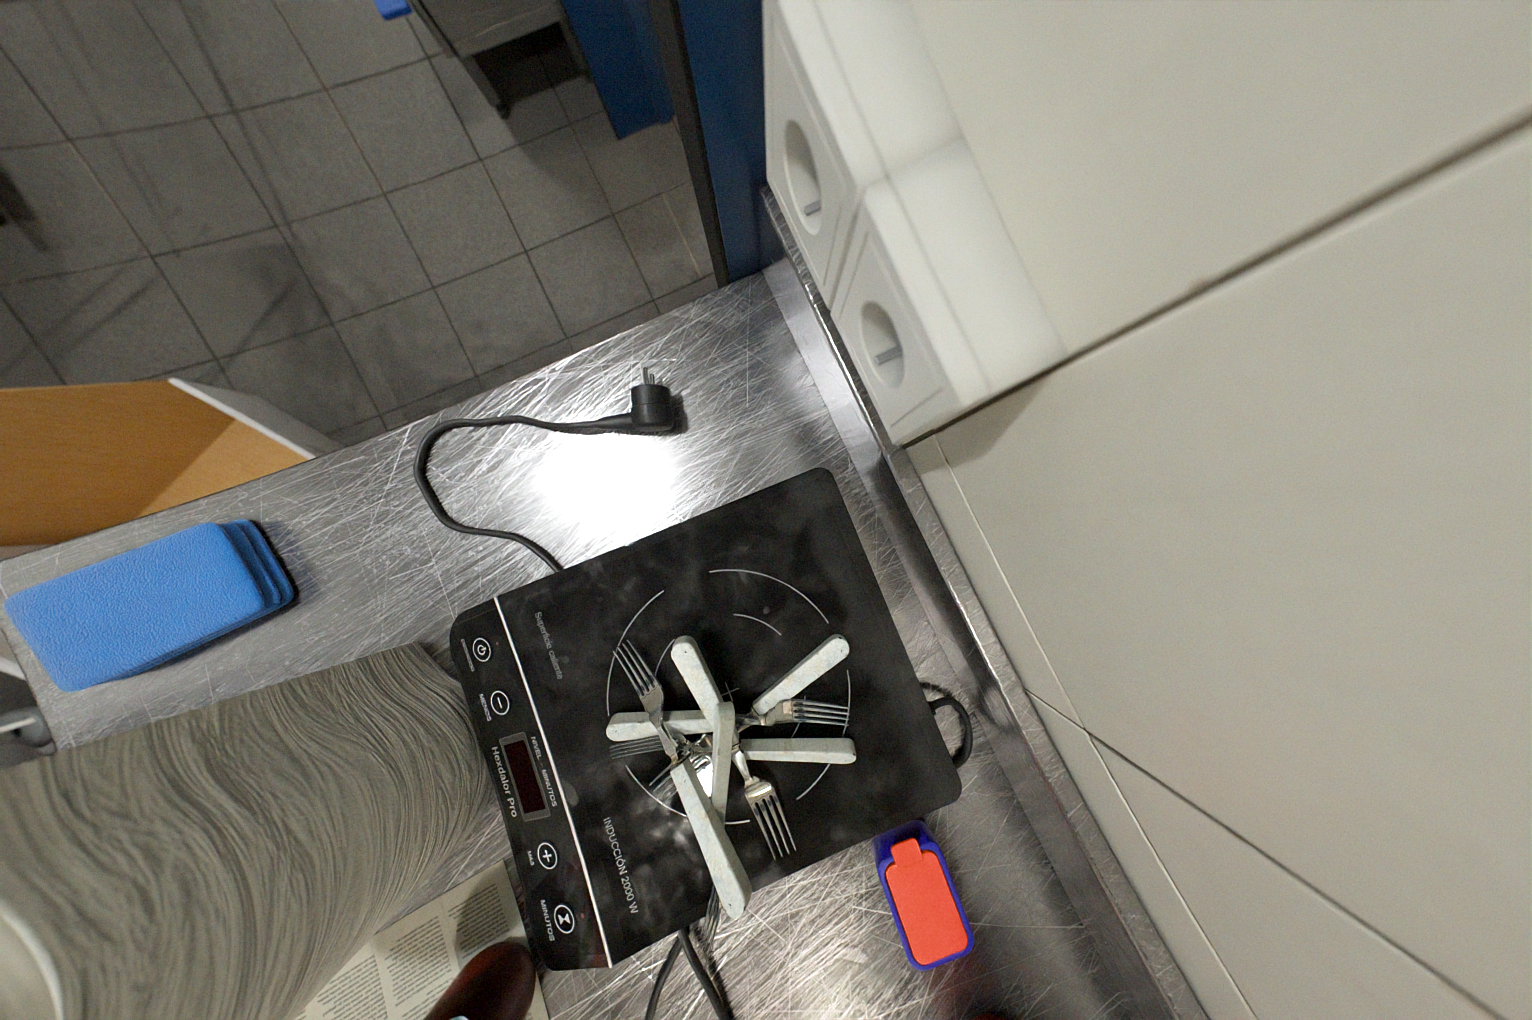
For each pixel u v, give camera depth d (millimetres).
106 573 372
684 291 1290
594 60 1121
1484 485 83
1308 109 80
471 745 359
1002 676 292
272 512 397
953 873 380
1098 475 150
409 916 378
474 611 341
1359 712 116
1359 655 109
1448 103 71
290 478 399
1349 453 93
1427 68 72
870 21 145
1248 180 88
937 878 351
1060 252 127
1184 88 92
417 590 393
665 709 327
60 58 1313
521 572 394
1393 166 76
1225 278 97
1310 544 105
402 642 390
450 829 339
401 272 1290
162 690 389
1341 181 80
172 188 1298
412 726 329
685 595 332
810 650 330
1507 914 117
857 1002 375
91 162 1300
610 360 406
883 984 376
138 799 230
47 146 1301
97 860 214
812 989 375
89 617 370
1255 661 131
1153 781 209
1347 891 148
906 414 188
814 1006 375
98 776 225
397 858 296
